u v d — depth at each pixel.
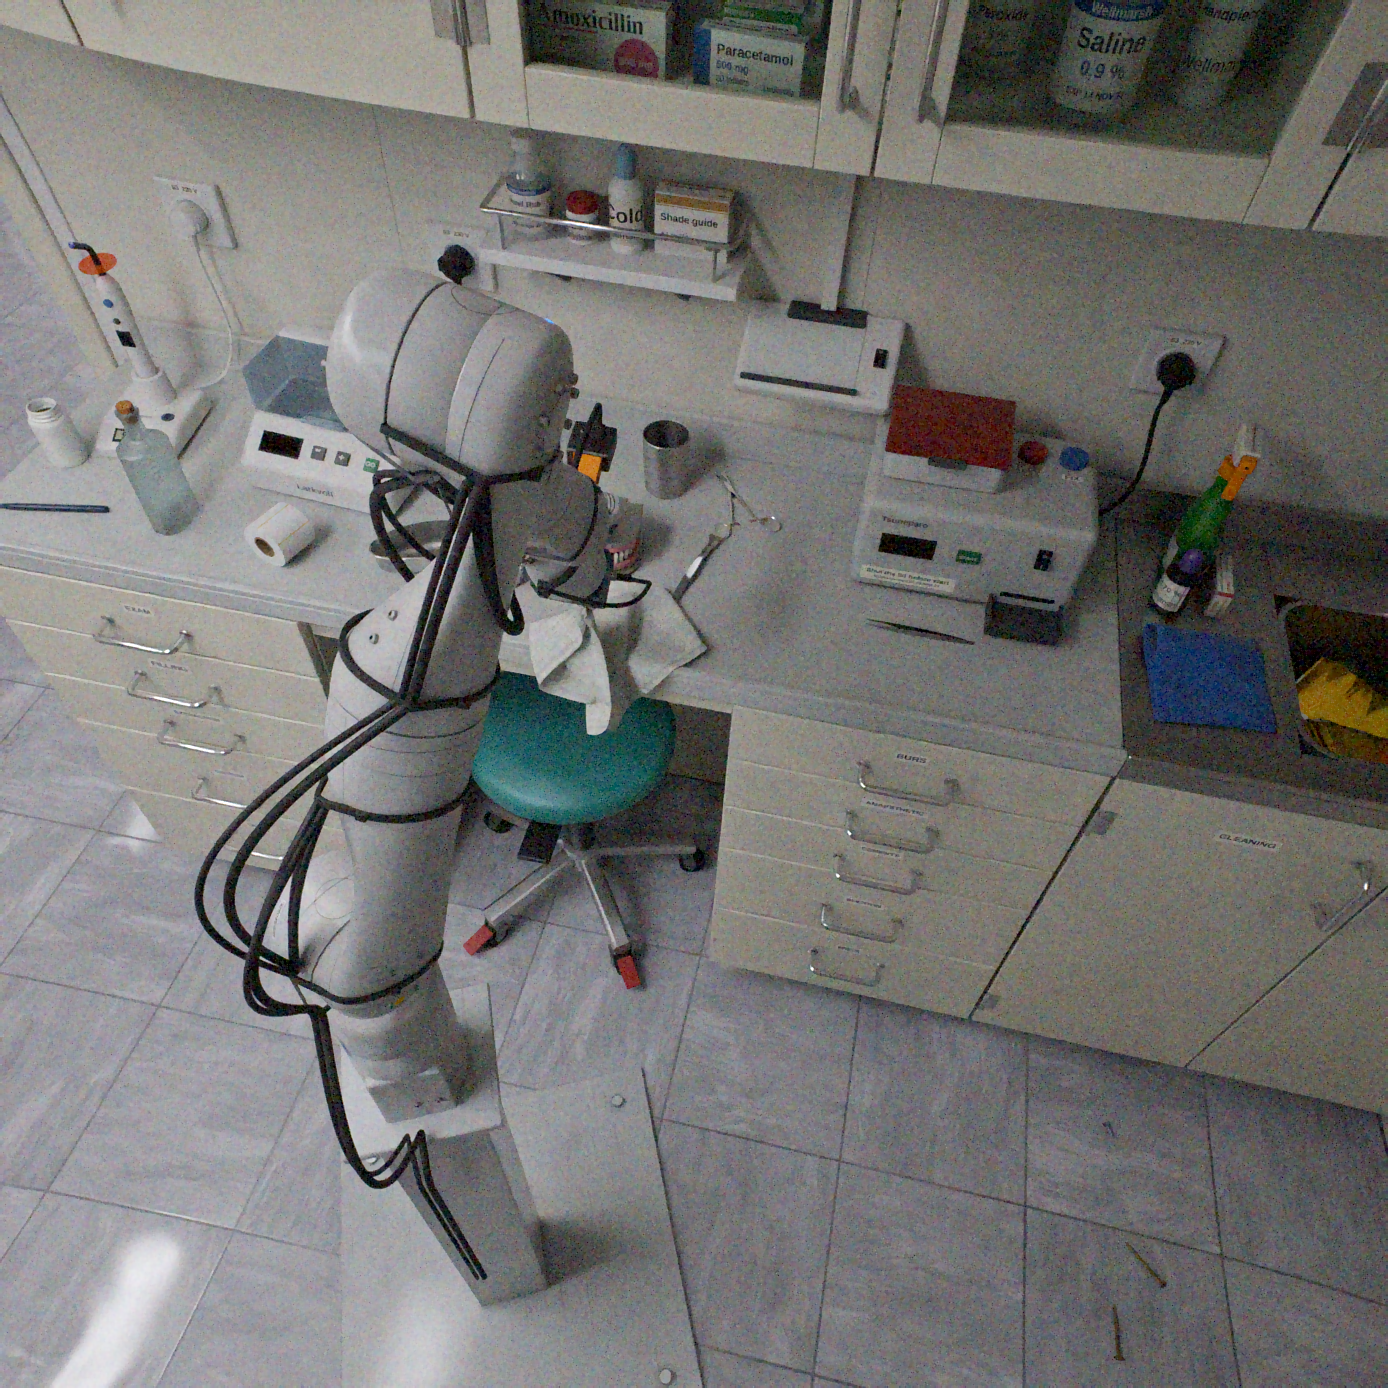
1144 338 1.310
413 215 1.389
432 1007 0.840
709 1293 1.644
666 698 1.345
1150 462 1.440
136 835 2.109
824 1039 1.901
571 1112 1.792
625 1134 1.773
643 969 1.970
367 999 0.723
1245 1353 1.635
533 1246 1.431
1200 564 1.323
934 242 1.272
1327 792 1.195
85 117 1.391
